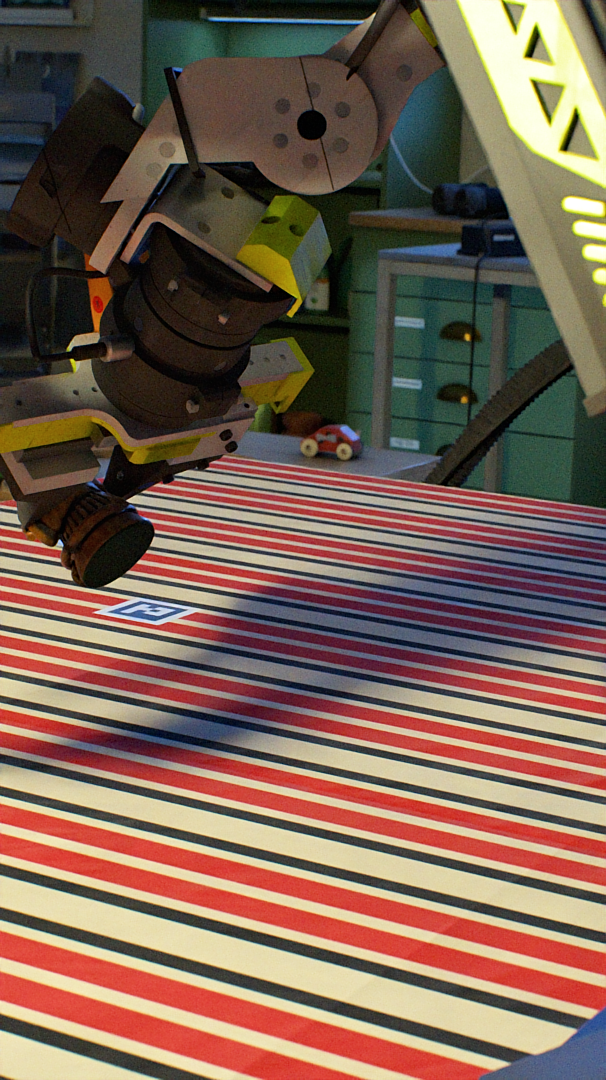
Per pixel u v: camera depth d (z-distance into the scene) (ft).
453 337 15.451
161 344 3.044
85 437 3.205
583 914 2.602
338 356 18.330
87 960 2.422
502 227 13.498
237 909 2.582
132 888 2.637
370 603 4.074
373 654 3.721
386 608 4.040
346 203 18.048
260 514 4.842
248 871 2.705
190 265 2.937
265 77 2.873
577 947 2.504
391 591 4.172
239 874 2.694
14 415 3.052
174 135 2.892
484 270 13.276
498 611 4.045
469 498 5.101
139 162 2.900
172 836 2.818
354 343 15.983
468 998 2.356
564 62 1.611
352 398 16.069
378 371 13.834
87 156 2.918
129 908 2.574
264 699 3.437
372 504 4.994
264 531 4.668
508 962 2.455
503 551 4.551
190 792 2.989
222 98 2.880
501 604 4.099
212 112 2.884
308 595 4.119
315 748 3.200
